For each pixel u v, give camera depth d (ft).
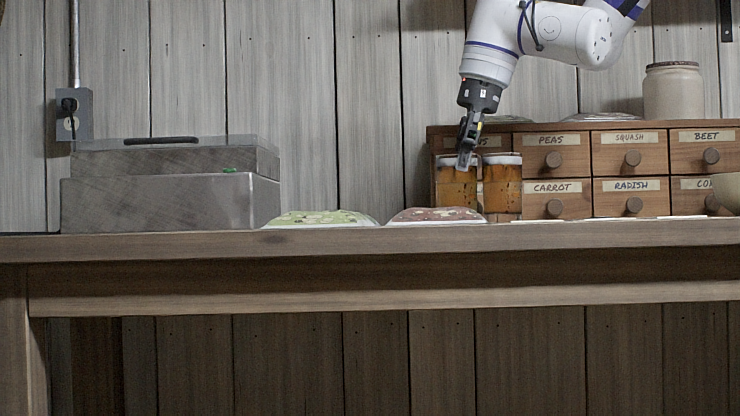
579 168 7.305
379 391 8.157
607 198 7.294
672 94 7.498
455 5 8.189
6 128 8.296
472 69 6.782
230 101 8.237
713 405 8.065
